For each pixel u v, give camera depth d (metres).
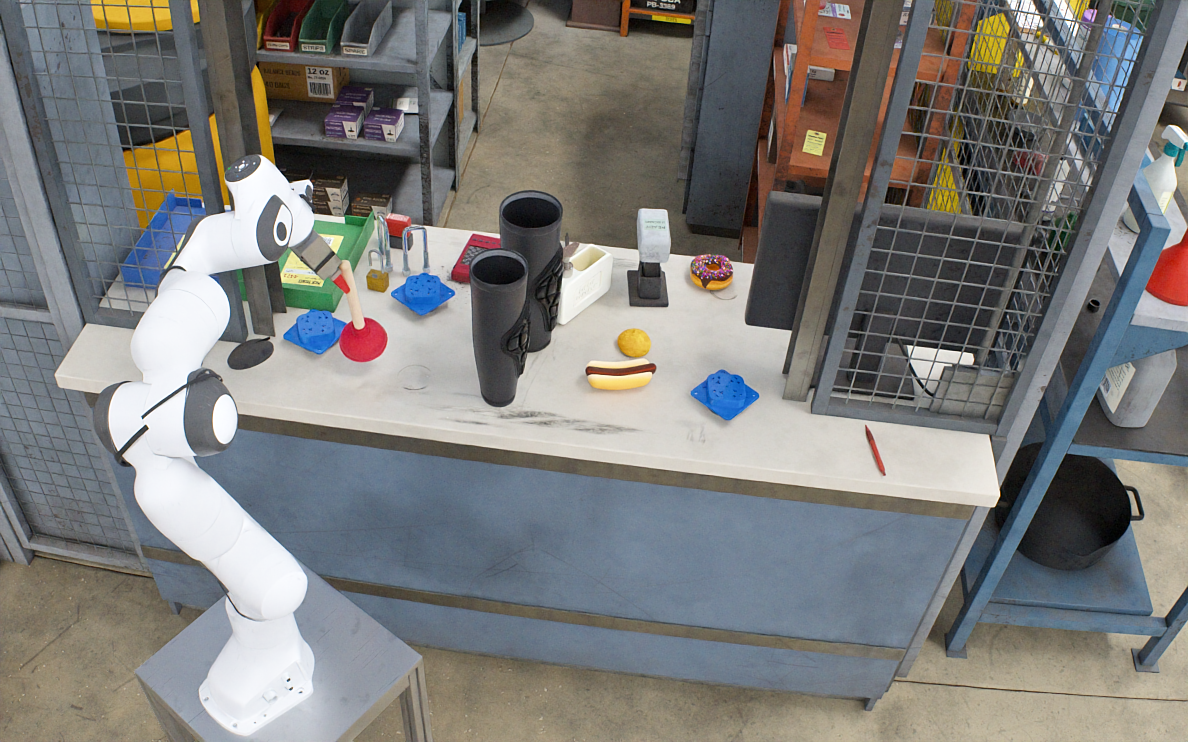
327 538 2.593
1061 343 2.119
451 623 2.775
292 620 1.857
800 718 2.867
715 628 2.658
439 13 3.997
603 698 2.884
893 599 2.508
